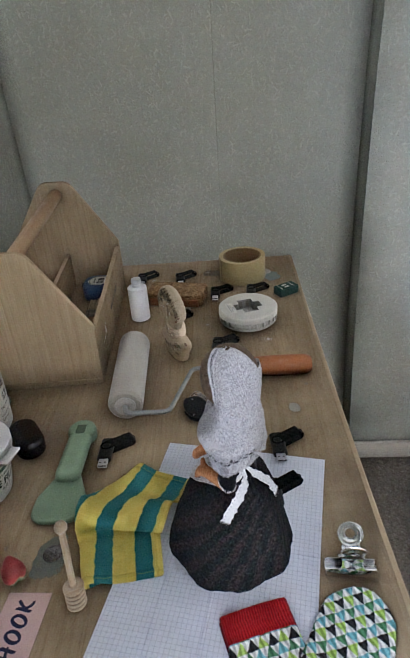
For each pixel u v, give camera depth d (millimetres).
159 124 1455
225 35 1361
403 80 1314
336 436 784
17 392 931
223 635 555
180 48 1374
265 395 873
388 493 1712
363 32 1359
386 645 536
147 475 735
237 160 1496
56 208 1172
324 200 1546
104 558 634
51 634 575
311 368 904
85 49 1379
